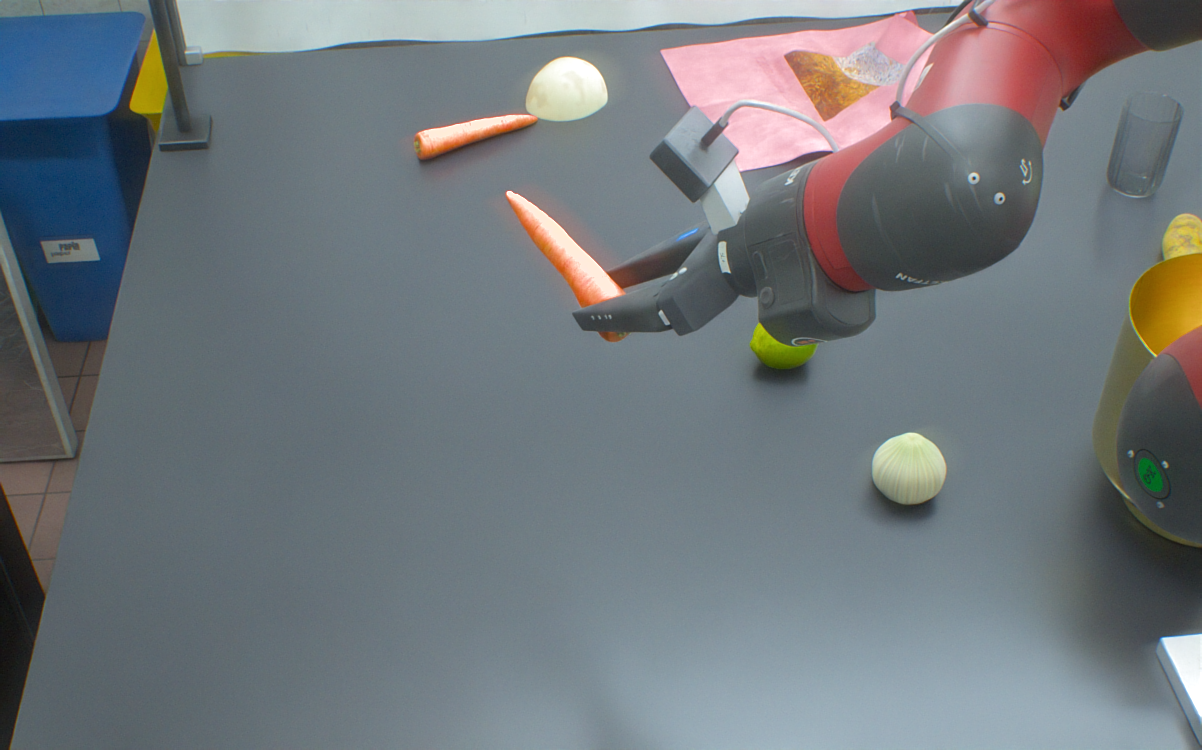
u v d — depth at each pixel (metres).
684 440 1.348
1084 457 1.327
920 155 0.779
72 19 2.690
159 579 1.227
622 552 1.245
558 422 1.367
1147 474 0.836
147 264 1.557
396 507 1.287
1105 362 1.425
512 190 1.656
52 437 2.531
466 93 1.817
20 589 1.963
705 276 0.914
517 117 1.742
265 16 1.866
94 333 2.803
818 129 0.892
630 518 1.275
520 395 1.396
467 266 1.550
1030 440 1.344
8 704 2.038
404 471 1.321
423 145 1.683
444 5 1.884
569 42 1.912
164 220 1.618
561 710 1.124
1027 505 1.282
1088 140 1.724
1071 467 1.317
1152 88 1.812
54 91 2.497
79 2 2.732
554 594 1.211
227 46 1.900
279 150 1.723
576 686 1.141
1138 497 0.860
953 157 0.768
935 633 1.177
